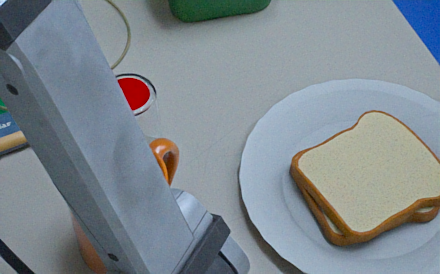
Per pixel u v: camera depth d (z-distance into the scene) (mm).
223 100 928
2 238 833
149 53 963
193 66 954
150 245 583
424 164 851
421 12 1401
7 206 852
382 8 1006
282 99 930
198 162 884
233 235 838
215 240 631
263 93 934
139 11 997
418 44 976
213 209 854
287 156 887
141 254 578
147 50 965
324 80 946
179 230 606
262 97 931
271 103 927
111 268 601
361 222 814
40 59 481
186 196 631
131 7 1001
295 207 856
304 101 911
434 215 844
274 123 895
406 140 867
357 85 922
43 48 482
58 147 517
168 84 939
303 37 979
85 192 541
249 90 936
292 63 958
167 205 591
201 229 631
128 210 560
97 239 579
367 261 821
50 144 519
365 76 949
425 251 826
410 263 816
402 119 911
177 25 986
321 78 947
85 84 511
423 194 832
